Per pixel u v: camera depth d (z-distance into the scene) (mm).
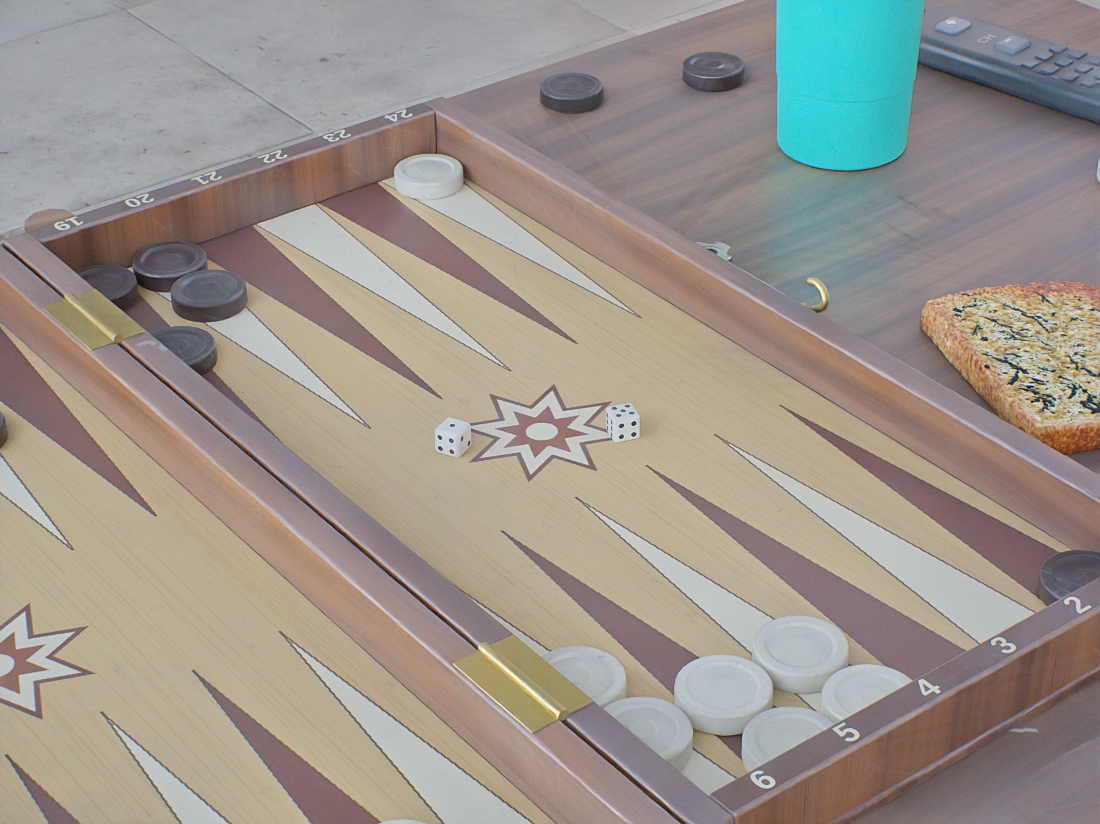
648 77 1216
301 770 746
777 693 775
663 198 1098
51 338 949
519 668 744
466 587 828
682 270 983
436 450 903
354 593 788
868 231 1067
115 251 1026
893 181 1109
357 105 2316
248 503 838
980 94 1191
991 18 1275
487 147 1079
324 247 1048
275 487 836
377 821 725
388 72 2383
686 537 852
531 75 1221
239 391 944
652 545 848
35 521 868
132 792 739
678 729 748
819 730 747
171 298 998
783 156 1134
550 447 905
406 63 2402
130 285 1003
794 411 925
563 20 2493
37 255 988
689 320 987
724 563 838
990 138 1147
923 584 826
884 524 857
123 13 2527
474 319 991
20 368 962
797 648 782
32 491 885
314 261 1037
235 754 753
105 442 913
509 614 814
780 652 782
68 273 974
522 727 721
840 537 851
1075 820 730
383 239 1054
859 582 827
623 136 1156
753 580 829
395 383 948
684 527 858
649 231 999
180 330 970
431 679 761
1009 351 950
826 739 713
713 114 1176
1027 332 964
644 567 837
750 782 697
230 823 726
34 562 845
